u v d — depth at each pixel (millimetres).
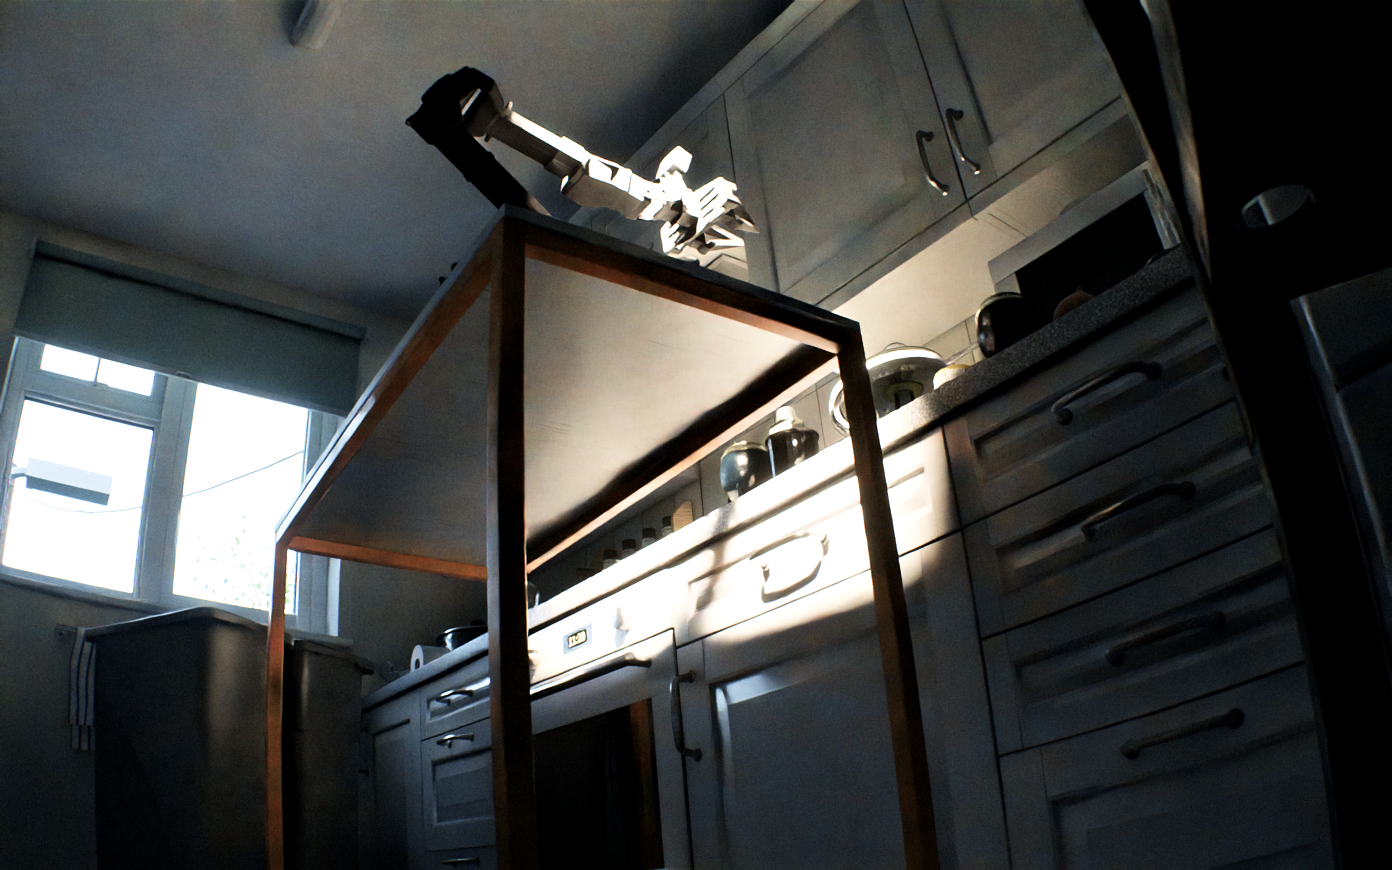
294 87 2426
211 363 2930
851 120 1963
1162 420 1012
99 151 2483
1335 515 523
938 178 1733
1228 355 550
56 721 2212
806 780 1328
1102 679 1011
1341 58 421
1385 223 555
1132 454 1036
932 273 1870
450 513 1580
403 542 1683
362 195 2872
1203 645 921
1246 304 584
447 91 1191
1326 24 400
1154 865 889
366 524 1597
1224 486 937
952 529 1225
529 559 1754
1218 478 942
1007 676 1107
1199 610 934
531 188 2941
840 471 1398
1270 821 798
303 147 2643
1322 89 445
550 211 3050
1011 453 1179
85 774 2208
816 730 1336
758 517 1532
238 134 2547
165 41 2180
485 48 2410
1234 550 909
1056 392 1139
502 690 735
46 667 2252
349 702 2137
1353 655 489
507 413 841
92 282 2739
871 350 2120
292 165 2703
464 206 2982
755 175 2191
